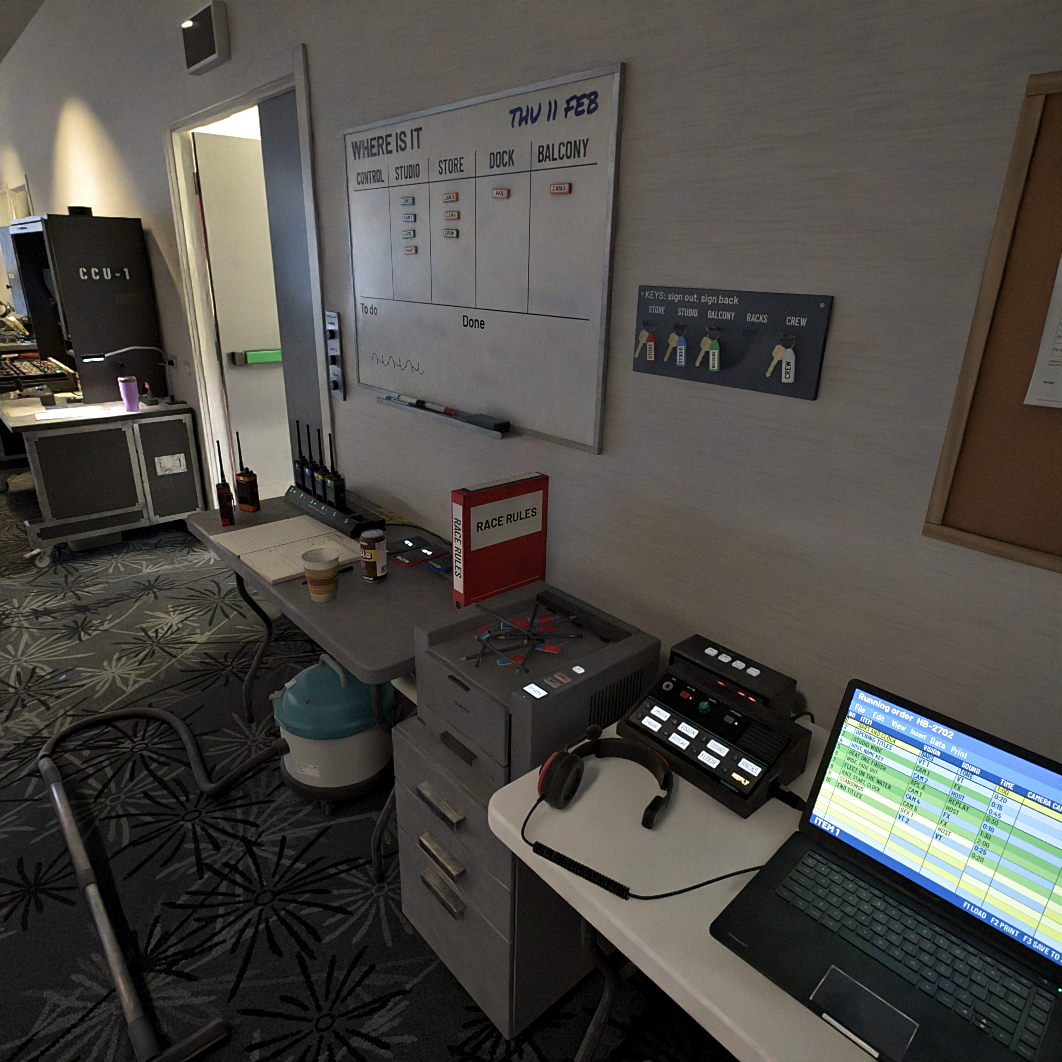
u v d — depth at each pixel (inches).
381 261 82.36
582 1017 59.68
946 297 40.03
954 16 36.78
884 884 36.98
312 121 88.18
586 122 55.67
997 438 39.27
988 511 40.43
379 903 69.84
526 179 61.95
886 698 37.94
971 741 35.15
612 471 62.74
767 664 54.85
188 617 123.95
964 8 36.38
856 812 38.43
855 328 44.22
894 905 35.77
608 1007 48.53
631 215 55.09
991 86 36.28
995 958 33.10
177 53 115.89
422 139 71.63
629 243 55.84
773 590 52.97
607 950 61.93
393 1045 57.13
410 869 62.14
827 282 44.89
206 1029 55.44
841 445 46.57
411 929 67.20
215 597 131.46
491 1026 58.78
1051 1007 31.00
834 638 50.05
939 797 35.86
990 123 36.67
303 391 112.73
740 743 44.61
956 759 35.51
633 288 56.53
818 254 44.92
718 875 38.07
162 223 140.45
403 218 76.71
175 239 134.90
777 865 37.98
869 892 36.59
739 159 47.45
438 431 82.24
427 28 68.13
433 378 79.63
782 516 51.02
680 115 50.00
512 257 65.51
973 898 34.50
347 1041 57.32
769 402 49.80
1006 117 36.11
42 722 95.21
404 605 66.98
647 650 53.58
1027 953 32.88
